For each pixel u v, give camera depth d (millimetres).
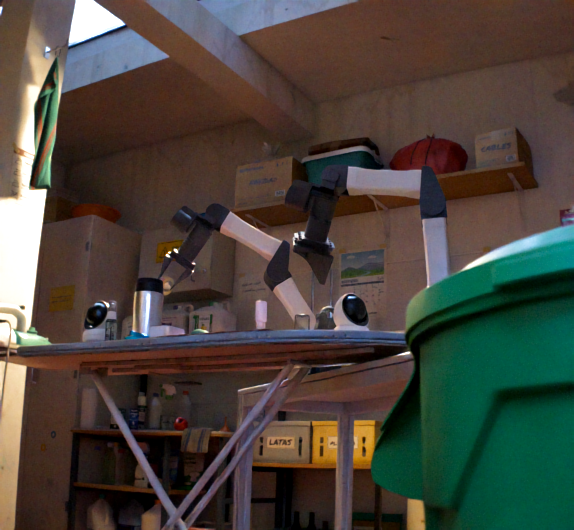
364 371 1667
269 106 4098
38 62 2580
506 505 544
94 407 4088
